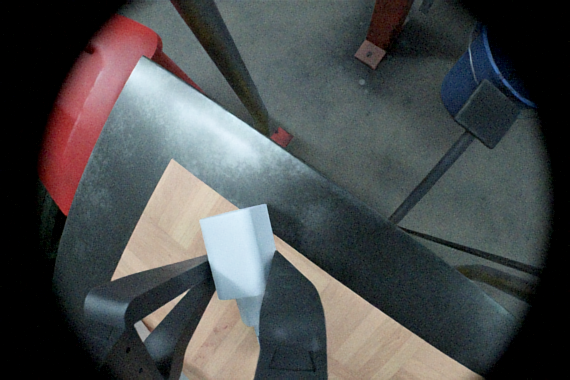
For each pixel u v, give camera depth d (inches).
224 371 6.55
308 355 2.35
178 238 6.45
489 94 12.90
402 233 5.65
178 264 4.20
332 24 24.78
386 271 5.76
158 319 6.75
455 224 24.35
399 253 5.69
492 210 23.65
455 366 5.59
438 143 24.10
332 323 5.99
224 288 4.48
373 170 25.25
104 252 6.94
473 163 23.67
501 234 23.63
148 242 6.60
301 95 25.80
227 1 26.24
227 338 6.44
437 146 24.13
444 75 23.48
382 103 24.66
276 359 2.31
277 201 6.03
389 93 24.48
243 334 6.36
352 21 24.45
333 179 25.90
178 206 6.38
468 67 17.23
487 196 23.65
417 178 24.65
